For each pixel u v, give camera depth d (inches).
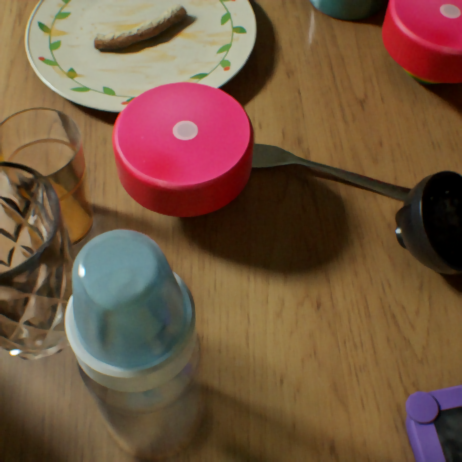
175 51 24.52
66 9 25.40
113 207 21.27
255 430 17.75
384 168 22.37
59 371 18.44
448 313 19.67
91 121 23.08
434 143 23.00
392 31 22.39
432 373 18.69
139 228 20.90
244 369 18.63
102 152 22.39
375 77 24.53
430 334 19.31
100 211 21.18
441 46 21.43
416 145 22.92
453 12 22.32
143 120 19.43
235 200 21.53
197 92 20.05
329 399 18.25
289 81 24.29
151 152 18.83
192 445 17.50
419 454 17.02
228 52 24.28
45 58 23.78
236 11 25.35
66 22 25.11
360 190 21.87
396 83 24.41
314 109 23.62
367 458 17.43
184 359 13.10
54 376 18.36
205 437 17.62
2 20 25.66
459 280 20.25
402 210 19.13
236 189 19.46
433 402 17.52
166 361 12.54
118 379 12.52
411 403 17.50
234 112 19.68
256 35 25.49
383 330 19.34
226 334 19.16
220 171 18.56
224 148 18.97
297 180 22.01
